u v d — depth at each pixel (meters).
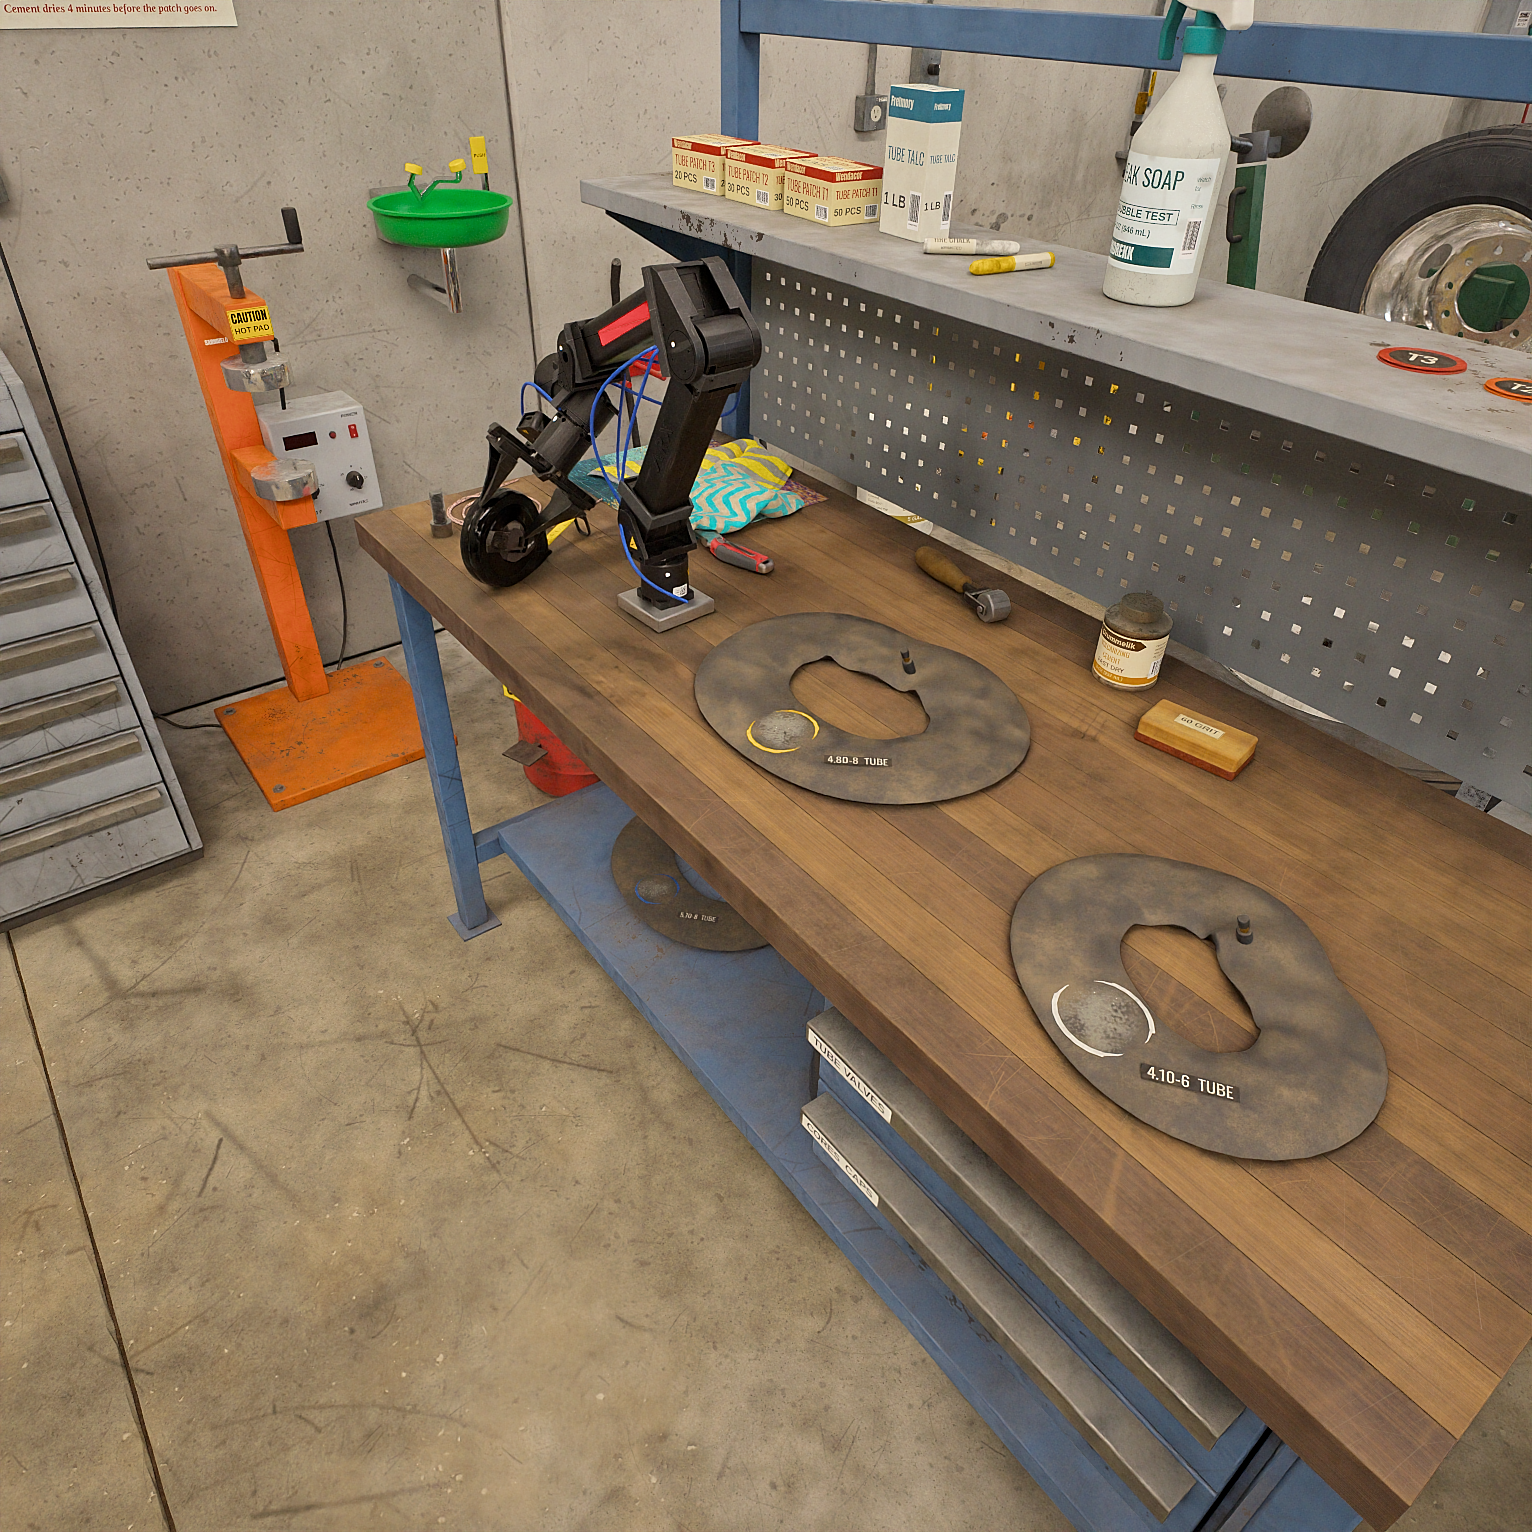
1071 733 1.182
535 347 2.804
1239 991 0.876
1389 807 1.086
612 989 1.990
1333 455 1.113
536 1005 1.957
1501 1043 0.848
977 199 3.457
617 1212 1.637
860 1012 0.891
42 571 1.772
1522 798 1.083
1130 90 3.633
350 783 2.462
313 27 2.168
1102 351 0.965
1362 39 0.940
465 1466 1.358
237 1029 1.902
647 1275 1.559
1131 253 1.002
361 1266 1.563
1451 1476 1.368
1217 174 0.959
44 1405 1.407
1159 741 1.154
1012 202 3.556
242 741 2.545
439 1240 1.596
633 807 1.127
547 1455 1.370
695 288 1.110
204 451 2.430
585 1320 1.506
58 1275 1.545
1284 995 0.864
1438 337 0.952
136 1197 1.643
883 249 1.207
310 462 2.139
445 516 1.544
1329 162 4.543
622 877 1.896
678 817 1.055
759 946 1.775
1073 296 1.048
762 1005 1.685
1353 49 0.948
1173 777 1.121
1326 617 1.180
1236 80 3.934
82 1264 1.558
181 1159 1.696
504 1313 1.512
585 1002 1.965
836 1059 0.956
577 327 1.246
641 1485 1.344
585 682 1.249
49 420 2.221
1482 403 0.807
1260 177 3.640
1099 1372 0.859
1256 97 4.049
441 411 2.720
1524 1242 0.715
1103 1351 0.840
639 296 1.135
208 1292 1.529
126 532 2.414
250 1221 1.615
